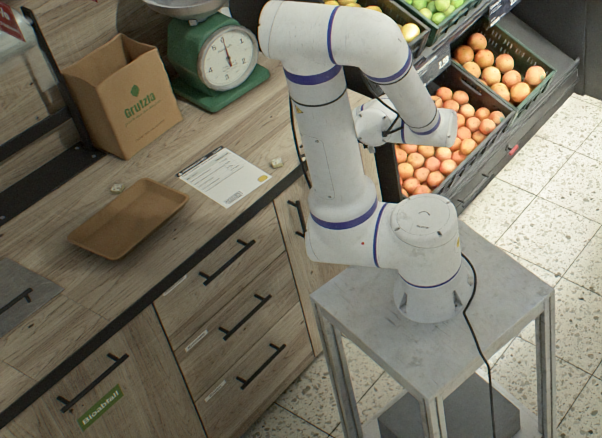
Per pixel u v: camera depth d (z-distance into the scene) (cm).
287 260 292.4
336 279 259.2
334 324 253.9
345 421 289.7
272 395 311.1
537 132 421.4
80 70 271.2
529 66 403.8
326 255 239.2
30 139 265.9
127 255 253.4
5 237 258.4
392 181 328.2
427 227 234.4
